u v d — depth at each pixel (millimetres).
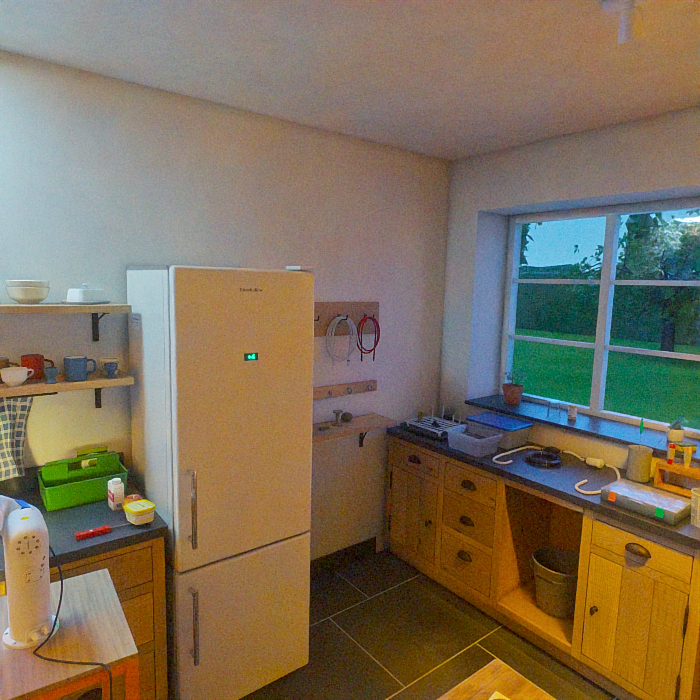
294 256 2799
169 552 1989
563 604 2575
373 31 1705
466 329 3439
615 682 2231
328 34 1734
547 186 2916
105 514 1946
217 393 1927
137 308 2144
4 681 1170
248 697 2228
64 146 2078
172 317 1804
